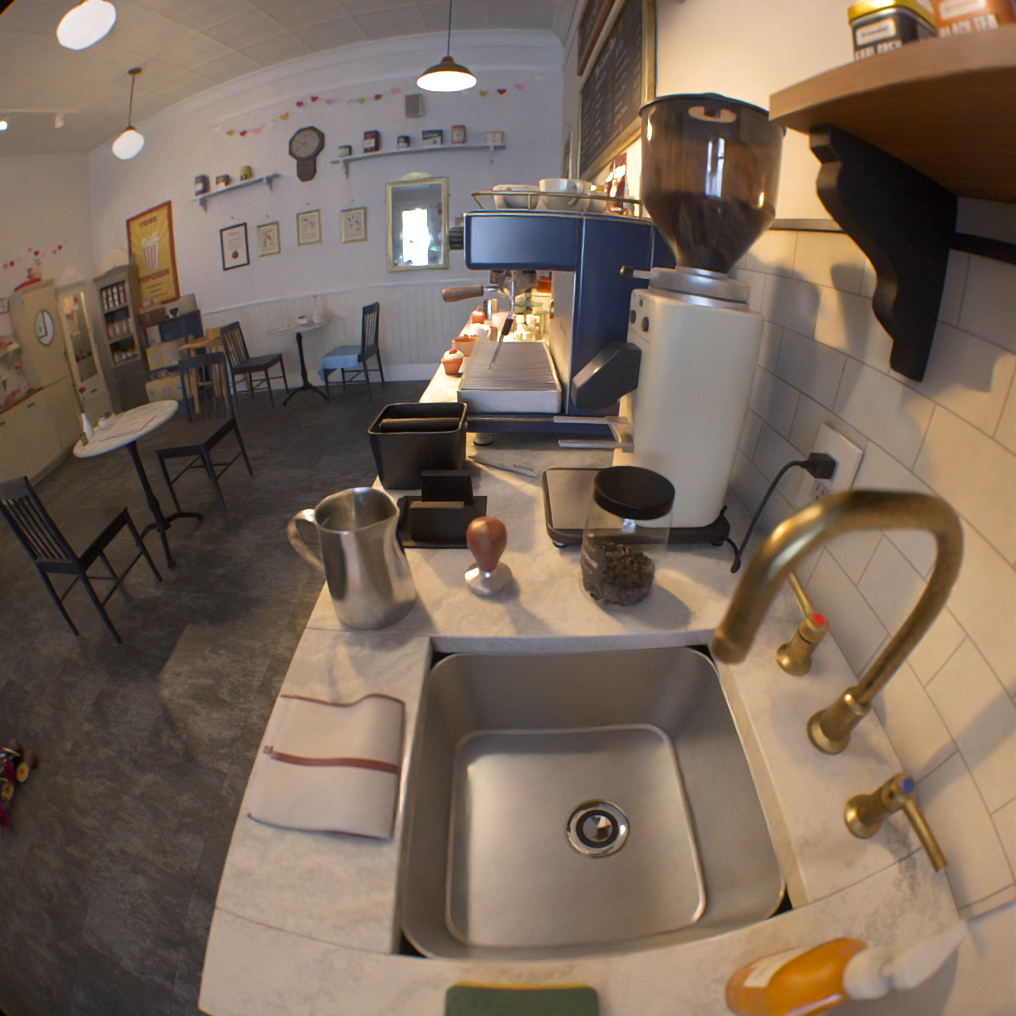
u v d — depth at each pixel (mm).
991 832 144
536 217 595
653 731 552
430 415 762
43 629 1256
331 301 3794
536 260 636
